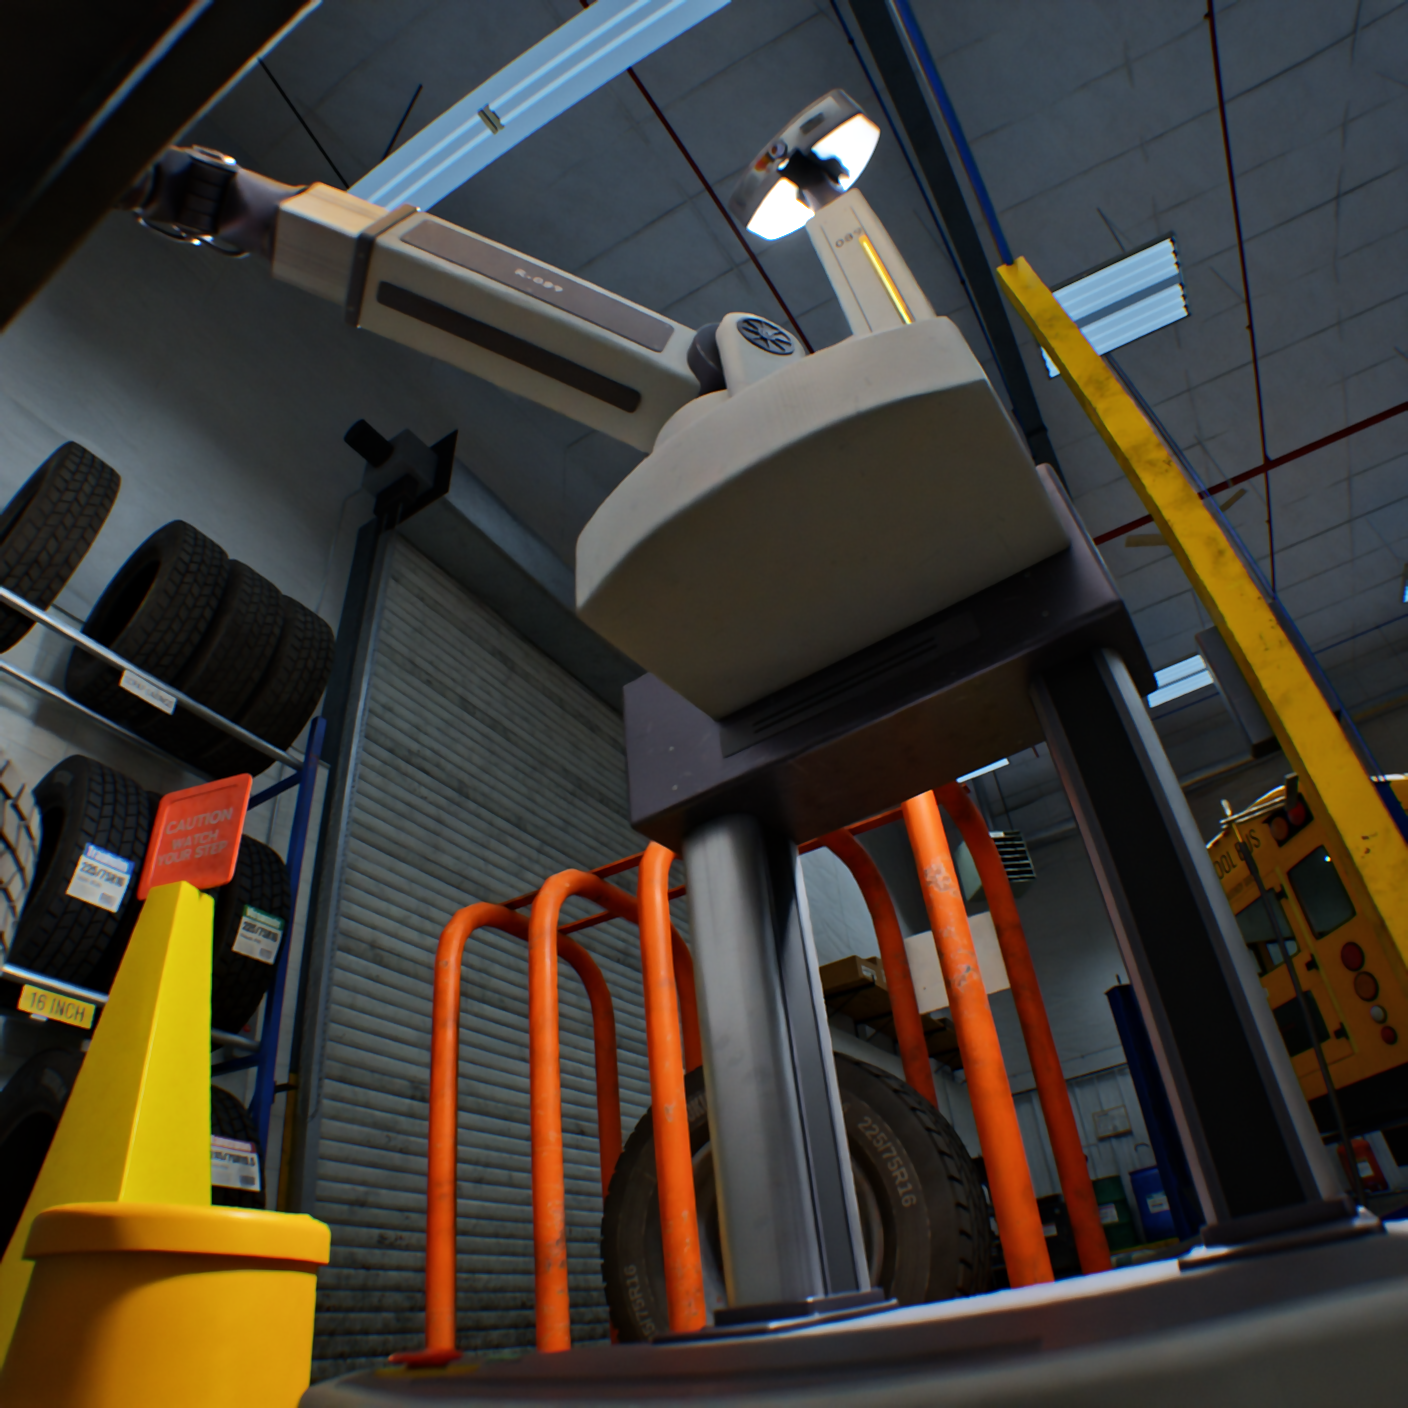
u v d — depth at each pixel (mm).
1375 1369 169
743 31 5362
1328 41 5720
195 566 2781
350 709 4080
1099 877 600
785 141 1057
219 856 1652
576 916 5302
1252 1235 431
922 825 1394
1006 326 7177
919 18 5375
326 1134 3186
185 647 2738
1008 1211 1045
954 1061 11383
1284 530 9941
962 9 5344
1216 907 536
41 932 1992
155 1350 773
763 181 1089
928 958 1901
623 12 3217
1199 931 530
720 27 5316
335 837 3874
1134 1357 171
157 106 446
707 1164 1637
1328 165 6556
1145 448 1997
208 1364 790
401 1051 3704
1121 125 6156
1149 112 6077
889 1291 1319
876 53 4943
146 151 465
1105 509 9699
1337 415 8717
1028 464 609
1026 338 7971
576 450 8472
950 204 6031
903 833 14511
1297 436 8916
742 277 7089
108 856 2143
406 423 6166
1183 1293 272
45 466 2627
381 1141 3395
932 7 5315
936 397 557
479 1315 3395
